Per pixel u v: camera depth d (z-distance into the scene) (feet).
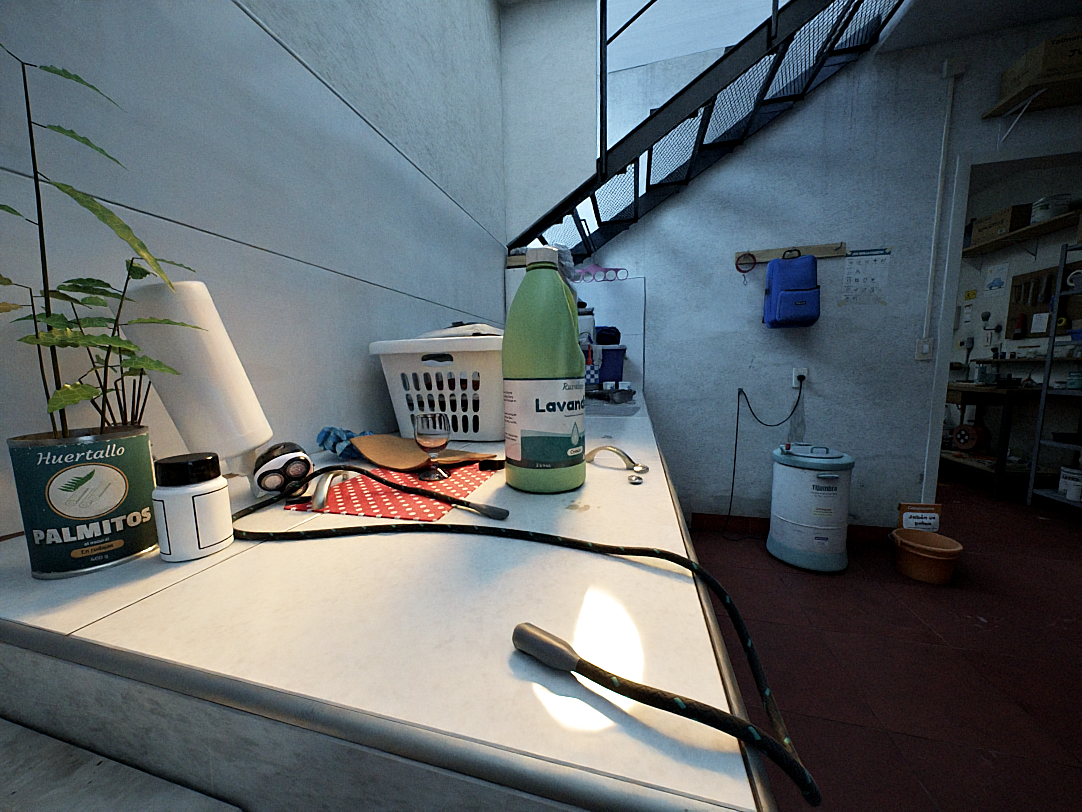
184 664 0.669
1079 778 3.197
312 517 1.335
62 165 1.315
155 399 1.578
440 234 3.858
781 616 5.317
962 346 12.228
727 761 0.486
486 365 2.468
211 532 1.066
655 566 0.961
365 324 2.800
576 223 6.278
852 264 6.927
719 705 0.566
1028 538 7.456
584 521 1.249
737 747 0.504
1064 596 5.629
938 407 6.824
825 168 6.867
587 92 5.330
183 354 1.300
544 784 0.471
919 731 3.630
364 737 0.539
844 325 7.075
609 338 7.470
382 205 2.973
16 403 1.223
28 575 0.981
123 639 0.734
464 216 4.391
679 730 0.529
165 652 0.697
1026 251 10.253
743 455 7.796
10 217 1.208
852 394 7.171
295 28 2.225
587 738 0.520
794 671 4.366
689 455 8.073
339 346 2.556
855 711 3.852
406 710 0.568
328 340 2.464
